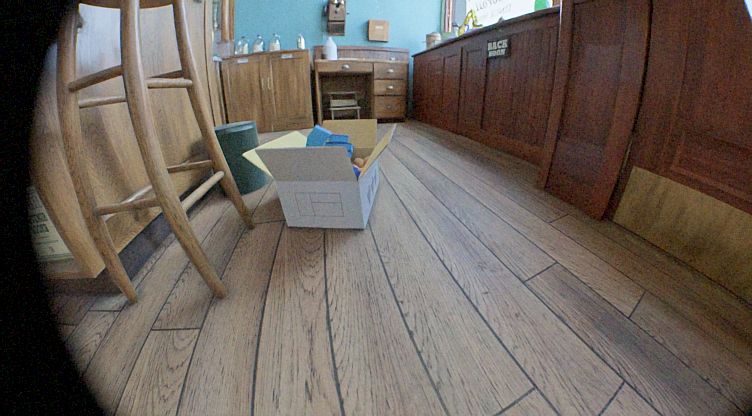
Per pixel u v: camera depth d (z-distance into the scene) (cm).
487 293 39.5
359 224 57.3
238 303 30.1
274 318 29.5
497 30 126.6
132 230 26.3
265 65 173.5
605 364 22.2
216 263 37.6
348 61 208.0
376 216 65.2
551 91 103.8
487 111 157.4
